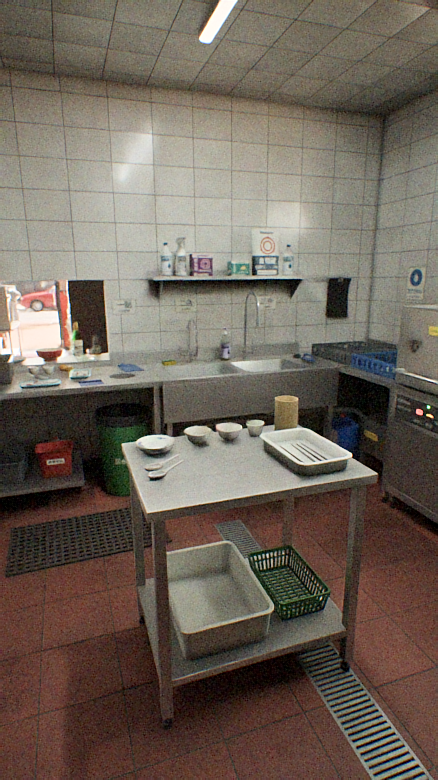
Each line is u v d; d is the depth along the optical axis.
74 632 1.976
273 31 2.437
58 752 1.475
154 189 3.281
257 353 3.841
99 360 3.434
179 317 3.565
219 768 1.423
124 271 3.349
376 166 3.794
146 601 1.874
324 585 1.818
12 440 3.382
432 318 2.492
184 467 1.606
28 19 2.304
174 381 2.998
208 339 3.686
